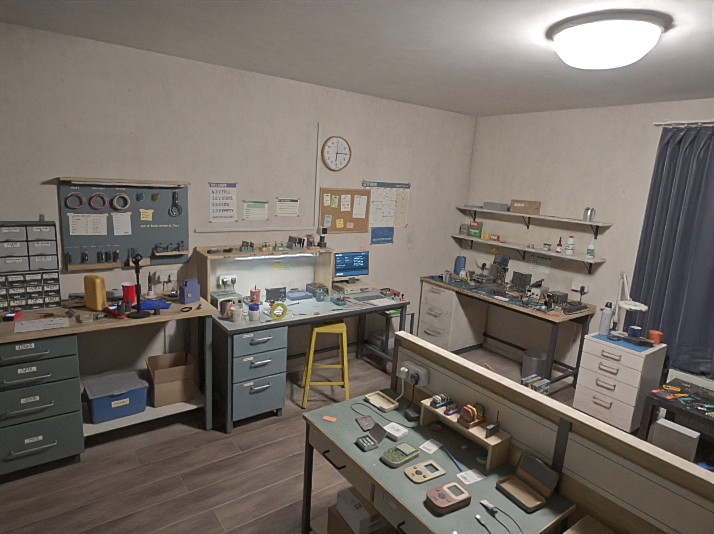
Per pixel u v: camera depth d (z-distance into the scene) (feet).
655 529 4.511
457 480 5.377
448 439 6.217
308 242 12.616
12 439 8.022
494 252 16.070
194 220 11.007
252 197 11.784
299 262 13.046
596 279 13.268
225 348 10.229
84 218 9.559
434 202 15.881
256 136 11.516
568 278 13.950
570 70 9.087
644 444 4.614
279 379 10.737
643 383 10.833
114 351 10.512
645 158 12.009
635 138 12.167
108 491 8.265
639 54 6.401
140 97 9.782
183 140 10.485
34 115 8.762
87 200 9.527
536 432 5.470
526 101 12.730
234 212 11.569
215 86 10.669
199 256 10.934
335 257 13.149
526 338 15.285
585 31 6.253
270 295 11.819
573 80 9.909
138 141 9.931
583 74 9.337
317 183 12.813
